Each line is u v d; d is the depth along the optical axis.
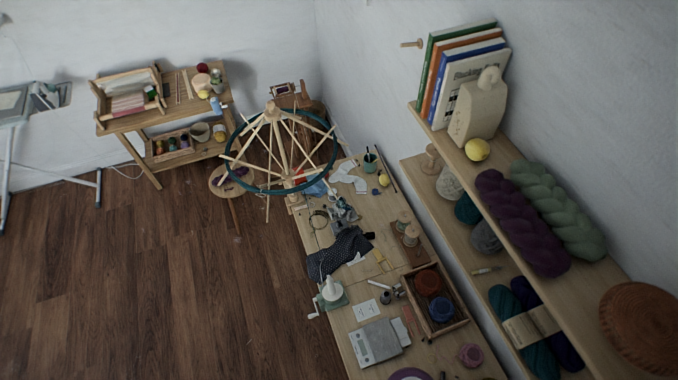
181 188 2.926
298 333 2.250
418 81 1.438
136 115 2.350
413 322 1.551
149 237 2.670
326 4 2.321
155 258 2.570
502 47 0.904
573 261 0.799
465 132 0.944
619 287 0.672
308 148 2.520
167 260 2.559
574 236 0.778
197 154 2.842
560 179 0.882
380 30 1.638
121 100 2.304
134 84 2.417
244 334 2.254
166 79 2.561
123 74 2.334
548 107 0.850
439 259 1.717
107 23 2.251
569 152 0.831
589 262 0.796
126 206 2.836
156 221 2.749
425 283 1.557
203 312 2.339
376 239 1.786
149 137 3.018
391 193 1.944
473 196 0.910
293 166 2.805
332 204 1.888
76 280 2.486
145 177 3.001
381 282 1.657
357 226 1.812
